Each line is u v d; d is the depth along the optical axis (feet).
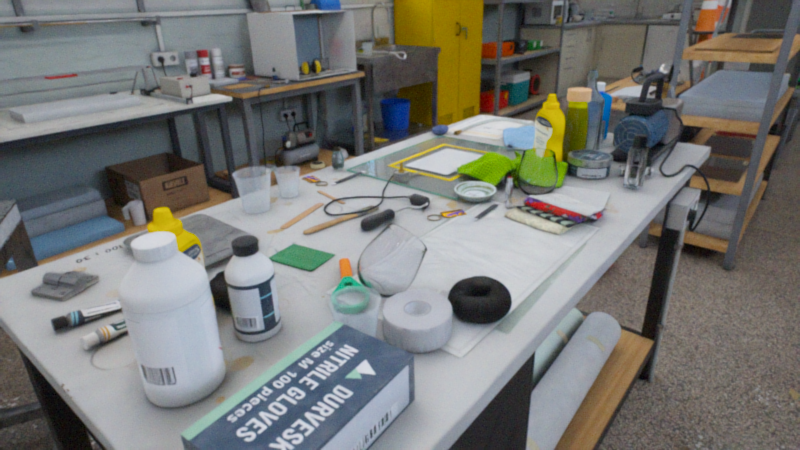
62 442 3.149
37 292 2.703
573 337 5.322
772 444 5.169
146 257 1.775
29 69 8.685
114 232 8.426
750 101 7.653
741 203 7.882
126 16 9.585
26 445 5.357
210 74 10.819
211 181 11.399
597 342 5.167
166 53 10.215
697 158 4.649
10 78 8.519
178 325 1.824
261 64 11.119
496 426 2.477
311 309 2.545
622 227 3.344
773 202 10.850
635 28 22.026
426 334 2.177
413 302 2.352
